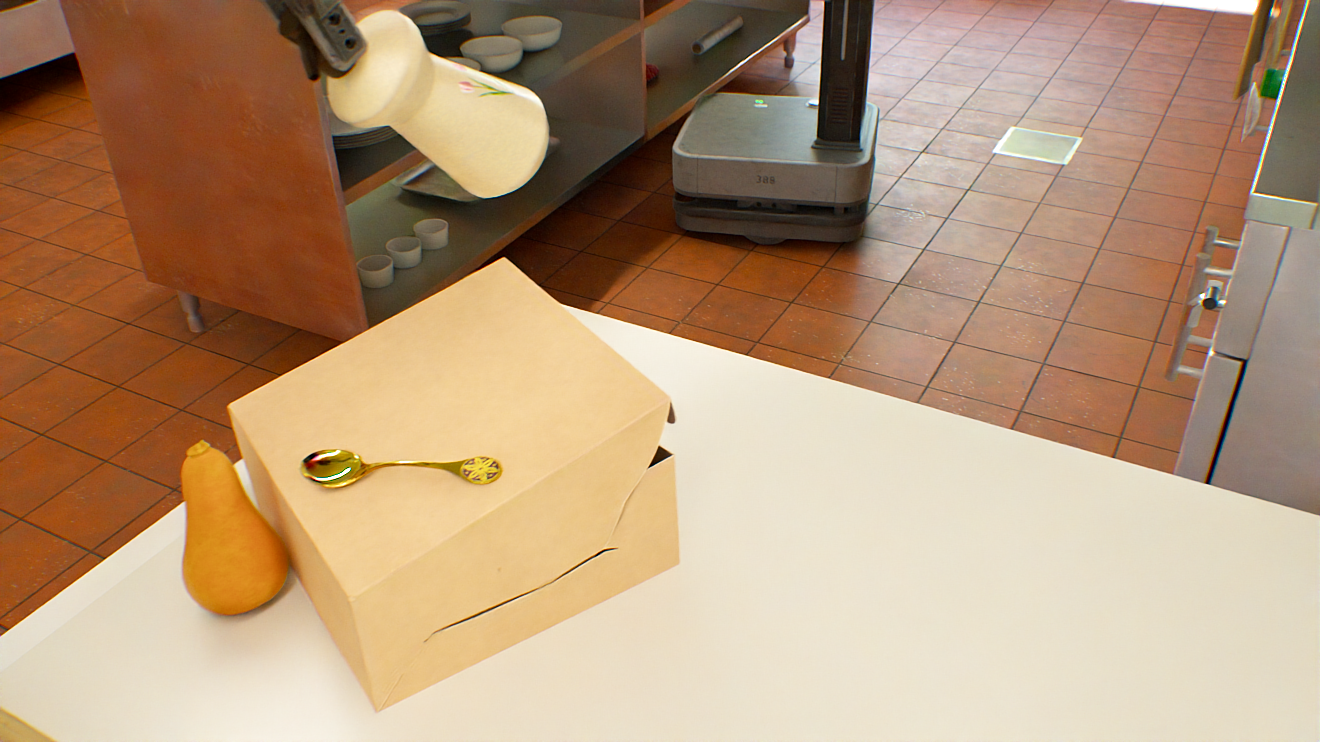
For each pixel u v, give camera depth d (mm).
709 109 3190
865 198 2945
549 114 3374
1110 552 820
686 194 3002
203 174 2380
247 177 2316
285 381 833
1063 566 810
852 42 2786
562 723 710
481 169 697
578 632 772
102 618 796
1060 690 720
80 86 4240
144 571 834
